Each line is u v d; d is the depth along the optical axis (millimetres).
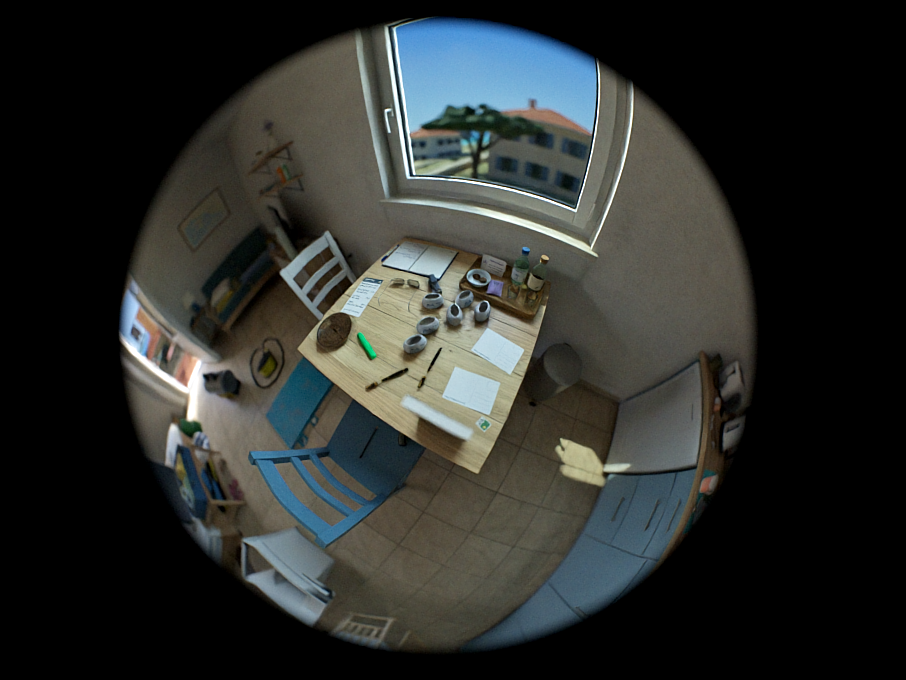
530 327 663
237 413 1228
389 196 869
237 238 1618
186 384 1381
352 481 1012
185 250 828
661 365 632
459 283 751
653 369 692
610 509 541
